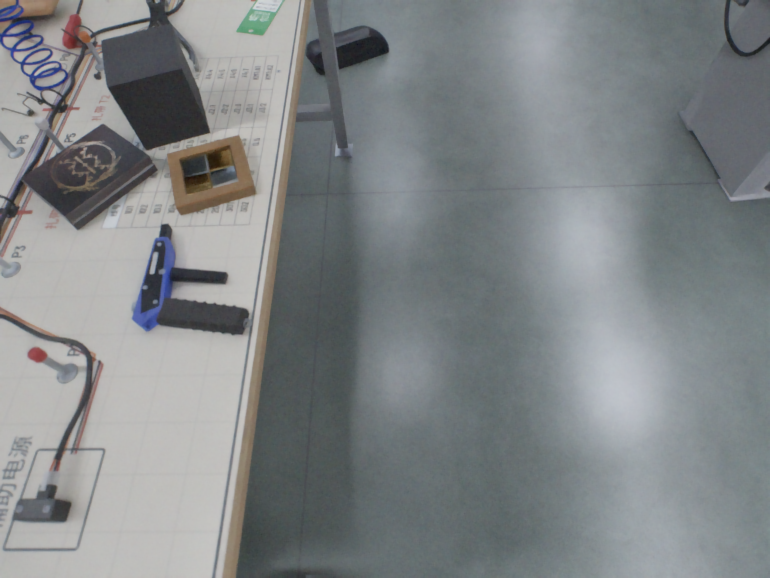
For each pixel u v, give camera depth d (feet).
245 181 2.090
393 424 4.400
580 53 6.877
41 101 2.414
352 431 4.384
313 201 5.732
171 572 1.420
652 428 4.291
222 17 2.800
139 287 1.912
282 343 4.842
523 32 7.168
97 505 1.520
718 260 5.112
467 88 6.607
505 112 6.346
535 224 5.438
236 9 2.834
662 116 6.194
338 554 3.904
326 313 4.988
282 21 2.757
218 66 2.579
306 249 5.395
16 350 1.798
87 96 2.500
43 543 1.472
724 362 4.562
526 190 5.685
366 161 6.015
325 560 3.887
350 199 5.724
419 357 4.710
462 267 5.197
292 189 5.838
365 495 4.114
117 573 1.425
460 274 5.155
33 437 1.634
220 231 2.033
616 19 7.233
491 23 7.308
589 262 5.164
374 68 6.896
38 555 1.457
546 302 4.949
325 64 5.017
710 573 3.739
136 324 1.831
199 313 1.768
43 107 2.471
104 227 2.069
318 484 4.173
